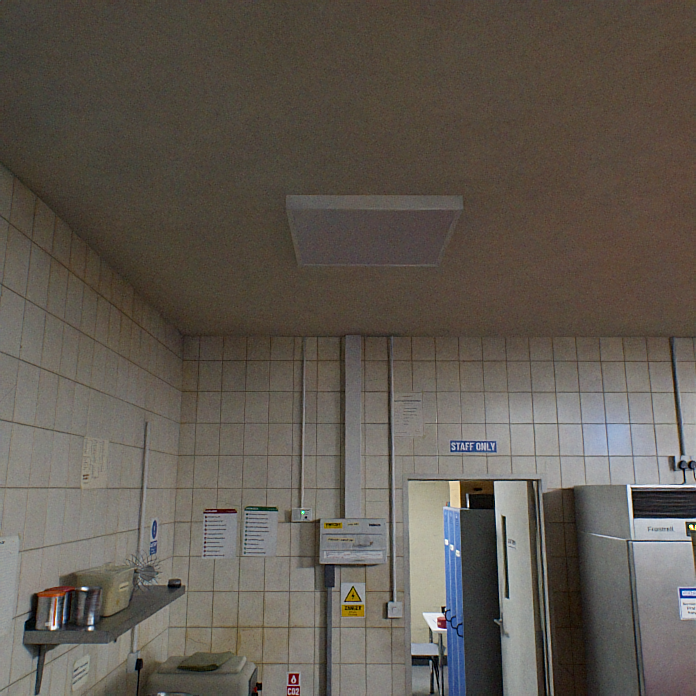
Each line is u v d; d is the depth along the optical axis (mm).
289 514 4128
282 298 3492
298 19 1417
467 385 4299
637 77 1615
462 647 5087
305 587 4038
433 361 4332
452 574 5568
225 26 1439
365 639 3979
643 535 3289
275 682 3927
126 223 2508
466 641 5023
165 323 3902
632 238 2650
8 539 2083
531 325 4058
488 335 4323
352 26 1438
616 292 3376
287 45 1500
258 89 1666
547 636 4039
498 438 4228
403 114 1776
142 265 2979
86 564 2717
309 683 3926
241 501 4145
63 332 2493
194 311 3750
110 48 1511
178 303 3589
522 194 2256
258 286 3285
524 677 4330
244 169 2083
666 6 1377
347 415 4206
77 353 2622
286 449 4211
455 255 2846
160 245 2734
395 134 1876
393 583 4024
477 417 4256
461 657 5130
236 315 3835
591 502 3815
